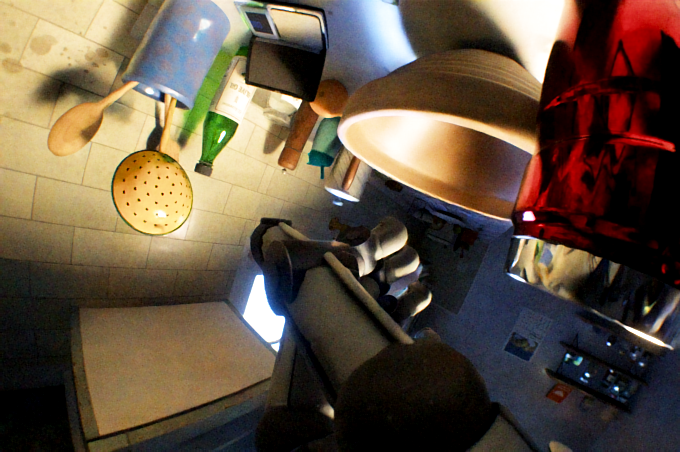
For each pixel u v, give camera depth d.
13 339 0.199
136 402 0.222
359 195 0.505
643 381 0.809
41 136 0.198
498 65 0.134
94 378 0.212
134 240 0.375
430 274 2.142
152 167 0.204
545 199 0.061
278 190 0.632
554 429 1.215
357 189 0.493
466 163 0.332
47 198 0.230
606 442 0.847
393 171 0.366
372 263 0.089
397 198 1.281
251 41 0.283
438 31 0.181
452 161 0.343
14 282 0.201
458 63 0.140
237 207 0.548
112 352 0.270
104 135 0.277
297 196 0.699
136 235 0.376
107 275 0.345
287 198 0.670
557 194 0.056
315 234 0.838
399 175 0.371
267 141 0.546
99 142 0.275
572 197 0.051
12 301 0.199
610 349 1.123
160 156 0.223
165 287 0.457
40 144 0.201
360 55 0.273
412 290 0.105
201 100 0.387
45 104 0.188
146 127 0.329
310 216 0.780
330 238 0.924
